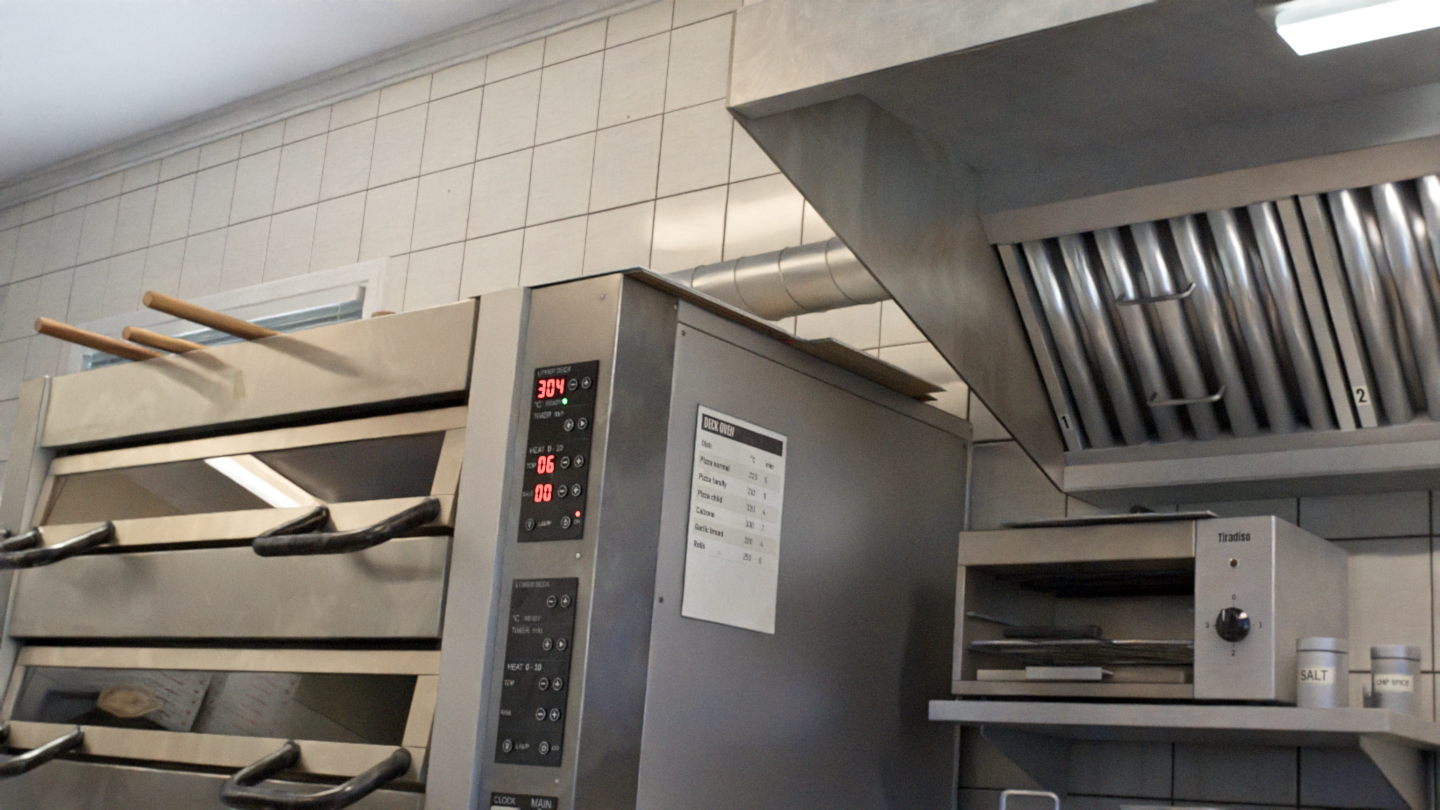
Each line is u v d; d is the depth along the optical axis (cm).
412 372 246.7
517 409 231.3
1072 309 261.4
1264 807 253.3
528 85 401.2
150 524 281.7
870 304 292.2
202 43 435.5
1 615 303.2
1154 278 247.6
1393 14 188.6
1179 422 259.4
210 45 436.4
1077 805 272.3
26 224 546.1
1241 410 251.1
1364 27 192.2
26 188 547.5
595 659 214.2
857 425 265.5
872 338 320.1
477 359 236.8
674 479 229.8
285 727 342.6
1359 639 250.2
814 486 255.0
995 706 246.5
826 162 226.0
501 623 223.9
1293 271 237.1
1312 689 221.9
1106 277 255.9
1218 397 247.9
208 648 273.7
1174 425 259.1
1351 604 252.1
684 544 230.2
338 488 343.9
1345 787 246.4
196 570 269.6
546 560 221.3
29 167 537.5
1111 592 269.3
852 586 260.5
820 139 225.4
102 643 293.7
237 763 251.5
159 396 288.2
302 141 455.9
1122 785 268.3
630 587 220.6
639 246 365.1
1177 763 263.4
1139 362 256.1
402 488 325.6
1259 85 221.4
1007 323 260.8
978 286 254.8
